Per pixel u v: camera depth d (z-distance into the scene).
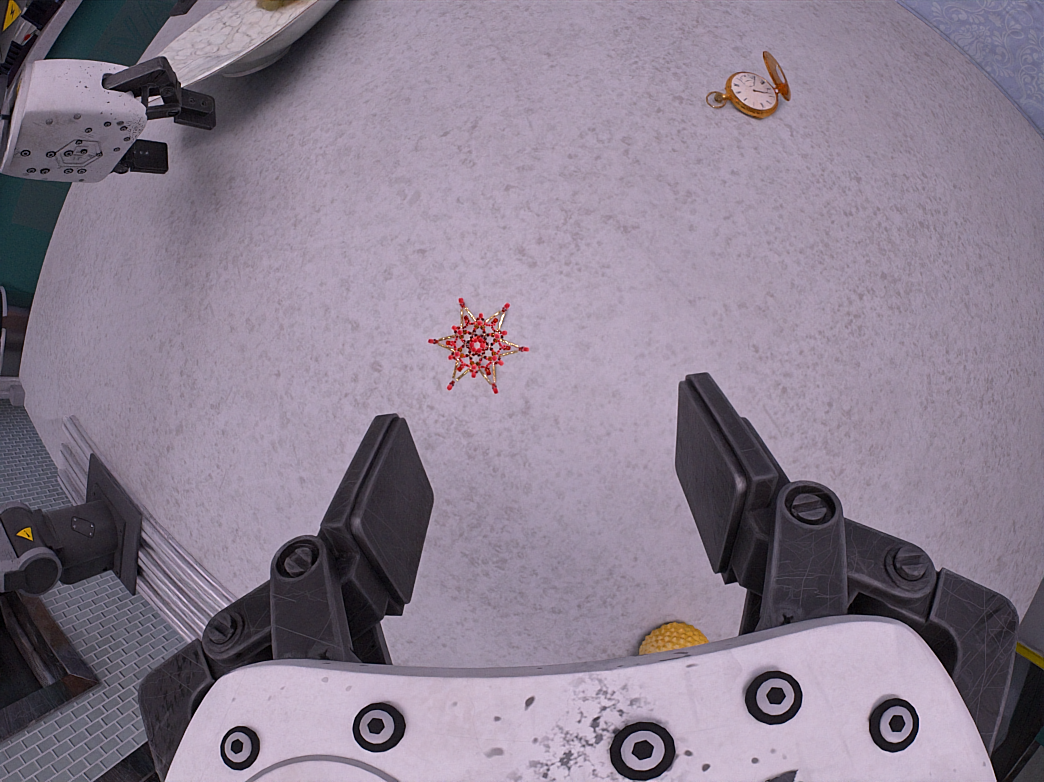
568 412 0.296
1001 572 0.241
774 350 0.279
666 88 0.286
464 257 0.304
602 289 0.293
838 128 0.268
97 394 0.358
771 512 0.066
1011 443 0.244
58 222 0.384
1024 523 0.238
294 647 0.050
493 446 0.301
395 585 0.082
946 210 0.254
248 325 0.326
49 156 0.132
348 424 0.314
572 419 0.295
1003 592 0.239
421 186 0.308
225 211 0.331
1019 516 0.240
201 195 0.336
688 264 0.286
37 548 0.203
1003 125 0.233
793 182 0.275
